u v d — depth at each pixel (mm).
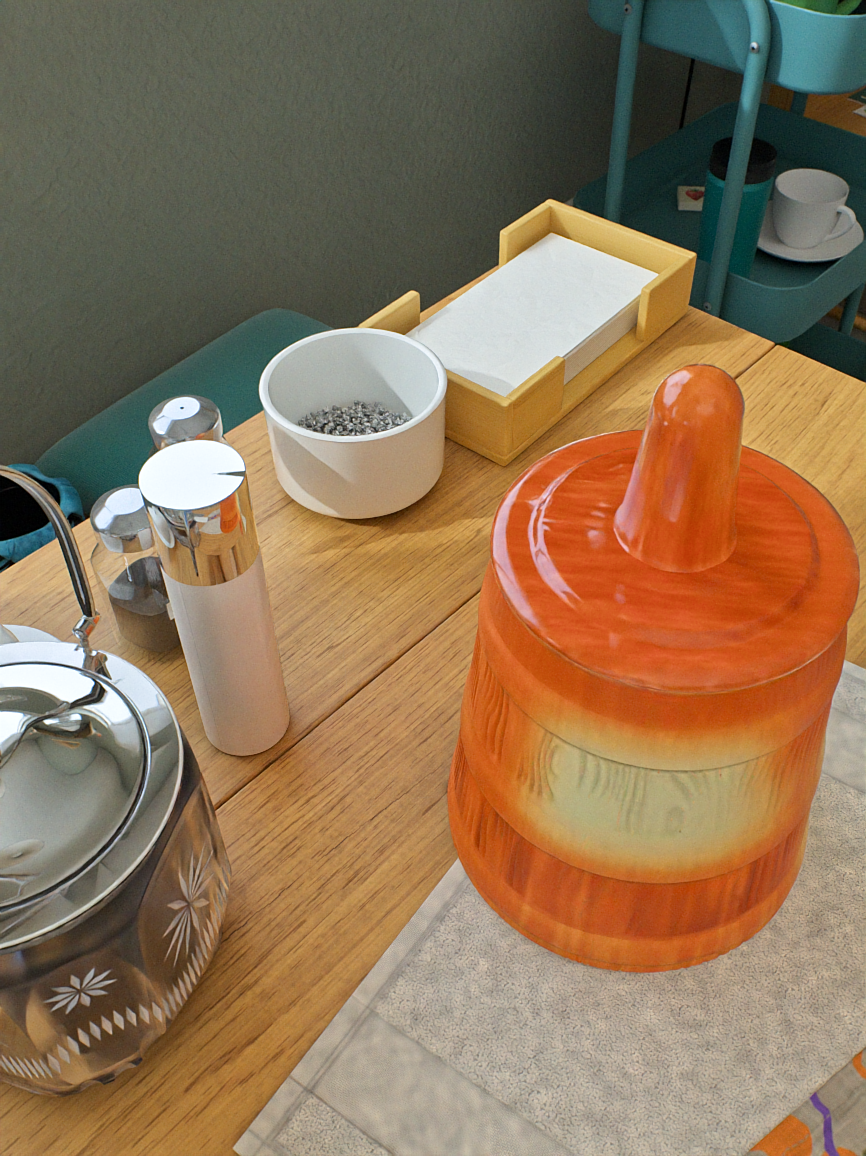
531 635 367
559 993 447
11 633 505
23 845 349
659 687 346
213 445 440
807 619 359
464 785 461
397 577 606
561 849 412
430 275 1426
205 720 518
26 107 922
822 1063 427
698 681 345
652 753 366
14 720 366
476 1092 421
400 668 563
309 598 596
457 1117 415
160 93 1009
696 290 1340
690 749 363
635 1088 421
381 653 570
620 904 422
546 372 655
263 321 1136
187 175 1074
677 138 1547
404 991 448
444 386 612
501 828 436
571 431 689
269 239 1192
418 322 726
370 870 487
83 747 371
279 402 642
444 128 1312
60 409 1096
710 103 1736
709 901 424
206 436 563
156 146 1032
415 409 670
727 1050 431
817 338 1746
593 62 1463
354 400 679
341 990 451
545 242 781
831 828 496
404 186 1309
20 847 348
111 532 511
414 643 576
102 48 946
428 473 627
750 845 407
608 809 390
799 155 1601
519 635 373
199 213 1106
